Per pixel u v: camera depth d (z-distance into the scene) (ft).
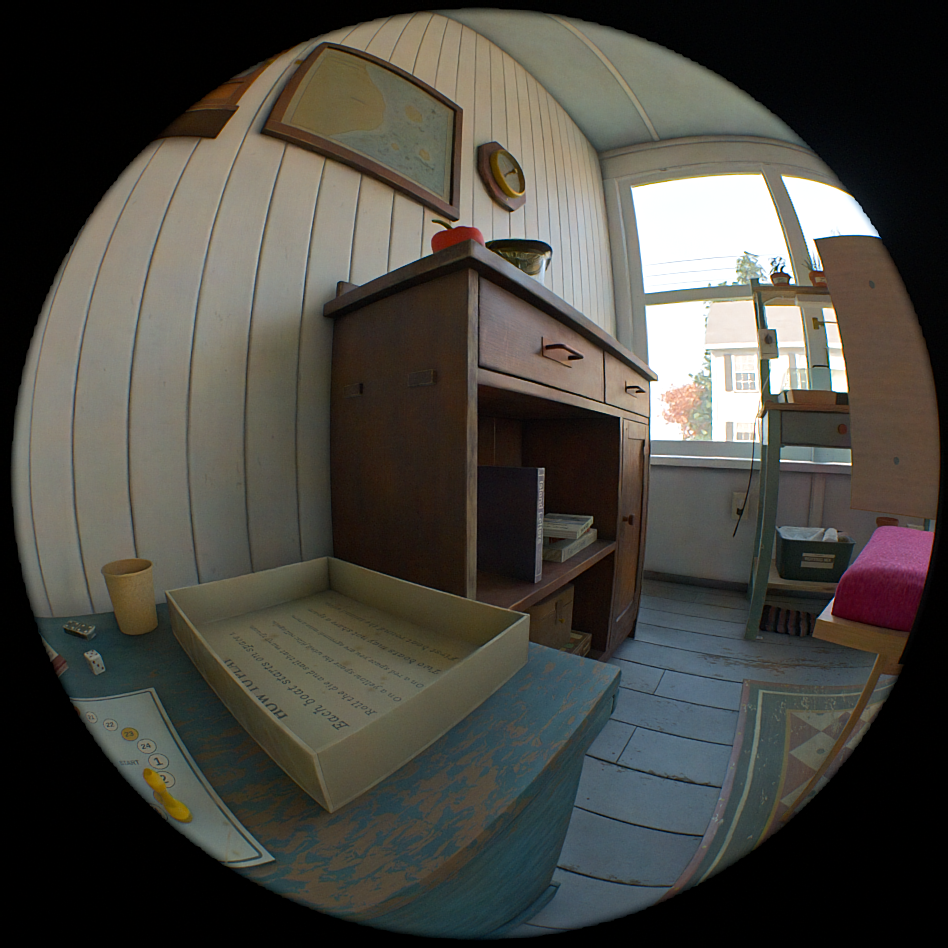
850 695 1.933
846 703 1.860
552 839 0.869
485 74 2.929
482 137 2.978
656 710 2.654
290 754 0.488
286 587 1.310
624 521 3.143
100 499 1.138
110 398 1.152
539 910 0.925
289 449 1.899
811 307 3.684
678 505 5.590
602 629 3.145
